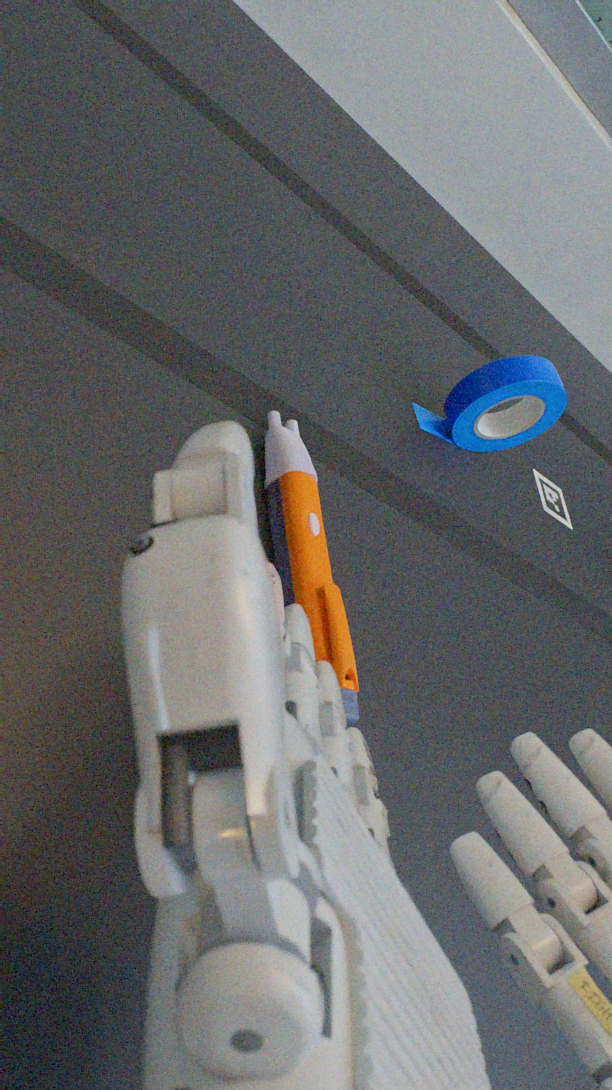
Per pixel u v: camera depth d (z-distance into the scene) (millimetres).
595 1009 184
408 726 350
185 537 103
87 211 358
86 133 386
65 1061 193
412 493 453
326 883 115
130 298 351
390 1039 106
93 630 256
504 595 476
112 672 254
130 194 389
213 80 521
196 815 91
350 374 466
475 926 321
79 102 394
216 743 98
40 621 244
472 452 541
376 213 624
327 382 442
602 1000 186
